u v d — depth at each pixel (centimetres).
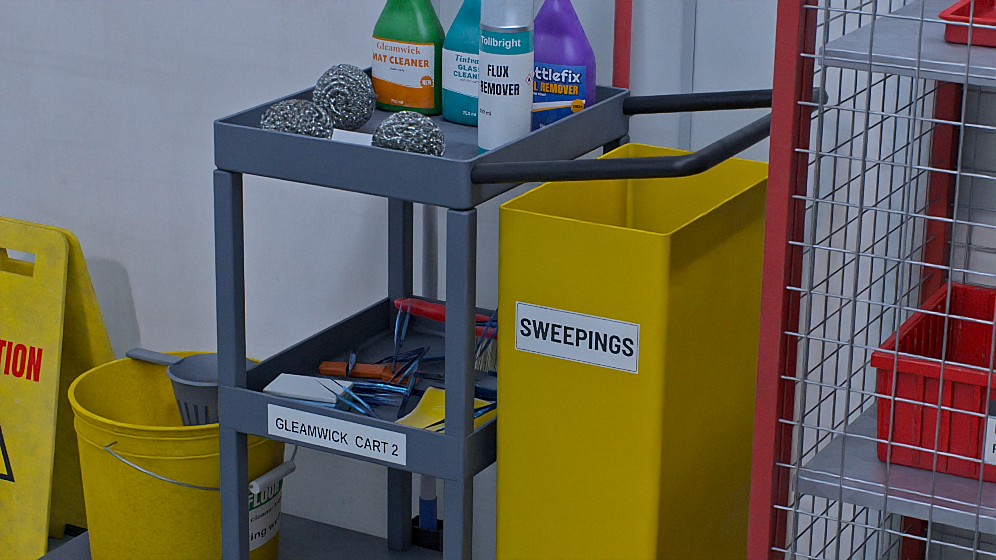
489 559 336.6
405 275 314.6
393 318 317.0
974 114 281.9
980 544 296.9
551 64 283.1
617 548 264.4
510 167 254.3
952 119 279.8
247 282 345.1
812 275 247.0
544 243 258.1
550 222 257.0
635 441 259.3
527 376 264.1
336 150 263.9
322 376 299.8
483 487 333.6
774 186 232.5
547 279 259.2
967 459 231.1
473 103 291.0
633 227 292.6
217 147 272.3
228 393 281.6
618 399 258.9
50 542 373.8
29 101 356.9
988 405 228.1
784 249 233.8
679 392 261.0
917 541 297.4
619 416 259.4
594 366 259.3
